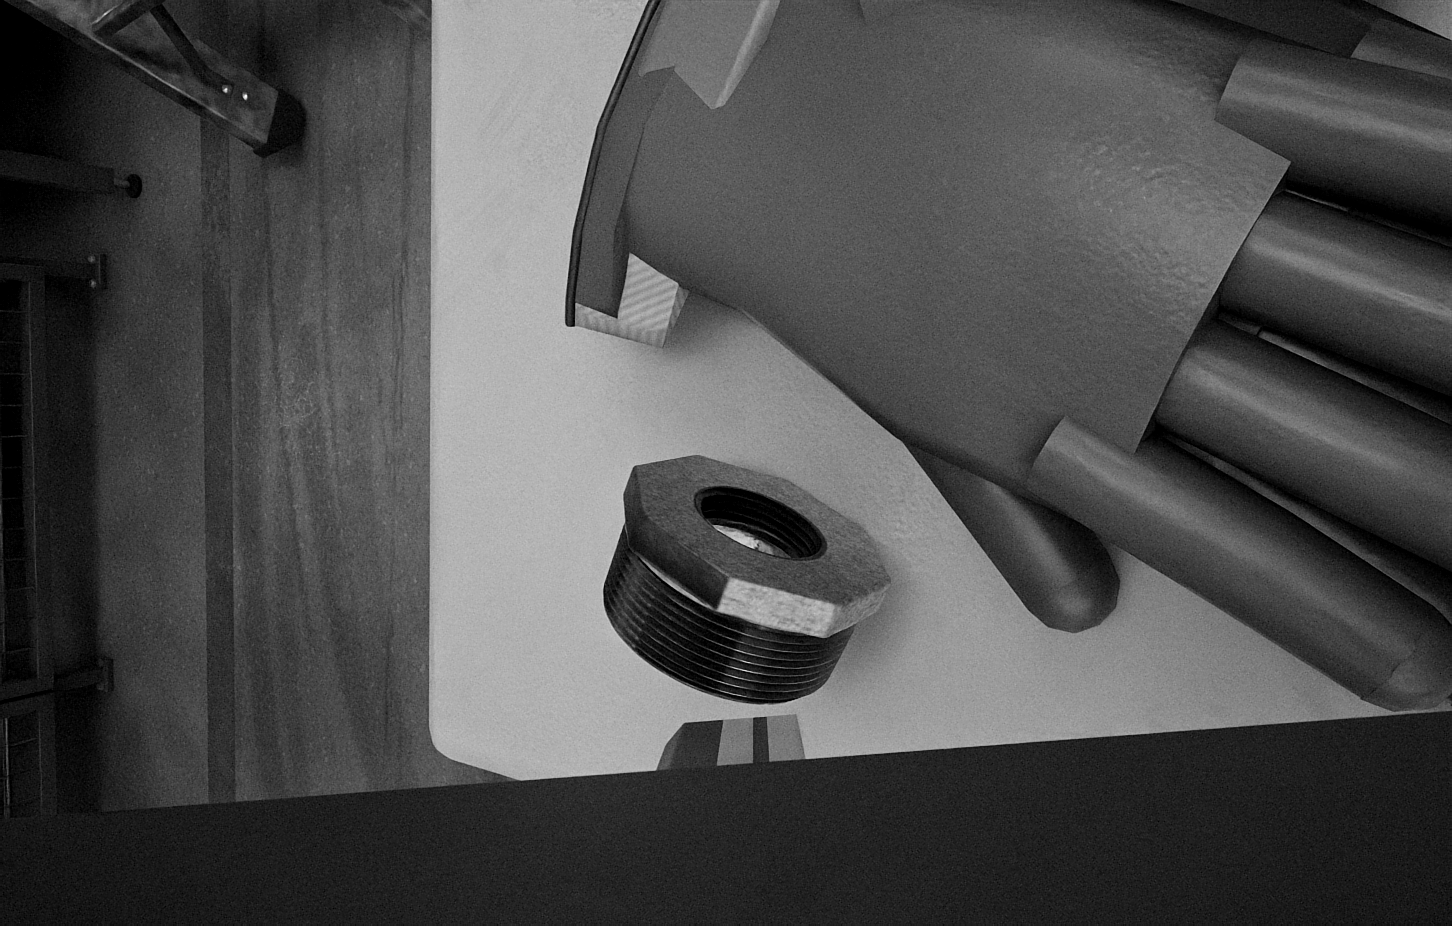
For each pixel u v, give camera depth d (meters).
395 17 1.411
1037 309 0.198
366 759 1.519
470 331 0.336
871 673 0.267
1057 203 0.191
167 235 1.724
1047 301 0.197
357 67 1.457
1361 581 0.179
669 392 0.296
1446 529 0.169
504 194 0.326
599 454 0.310
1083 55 0.191
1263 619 0.185
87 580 1.915
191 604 1.739
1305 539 0.183
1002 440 0.210
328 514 1.538
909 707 0.262
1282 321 0.183
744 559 0.224
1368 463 0.173
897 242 0.214
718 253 0.237
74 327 1.895
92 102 1.826
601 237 0.257
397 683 1.475
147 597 1.810
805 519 0.256
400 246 1.428
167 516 1.764
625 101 0.250
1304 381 0.180
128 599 1.843
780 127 0.229
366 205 1.461
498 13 0.323
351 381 1.496
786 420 0.276
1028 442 0.208
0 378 2.054
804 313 0.226
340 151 1.484
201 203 1.668
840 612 0.222
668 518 0.228
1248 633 0.220
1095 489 0.196
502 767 0.341
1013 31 0.197
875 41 0.213
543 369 0.321
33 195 1.950
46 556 1.761
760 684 0.229
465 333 0.338
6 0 1.221
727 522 0.261
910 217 0.212
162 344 1.747
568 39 0.309
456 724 0.349
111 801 1.908
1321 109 0.174
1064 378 0.199
